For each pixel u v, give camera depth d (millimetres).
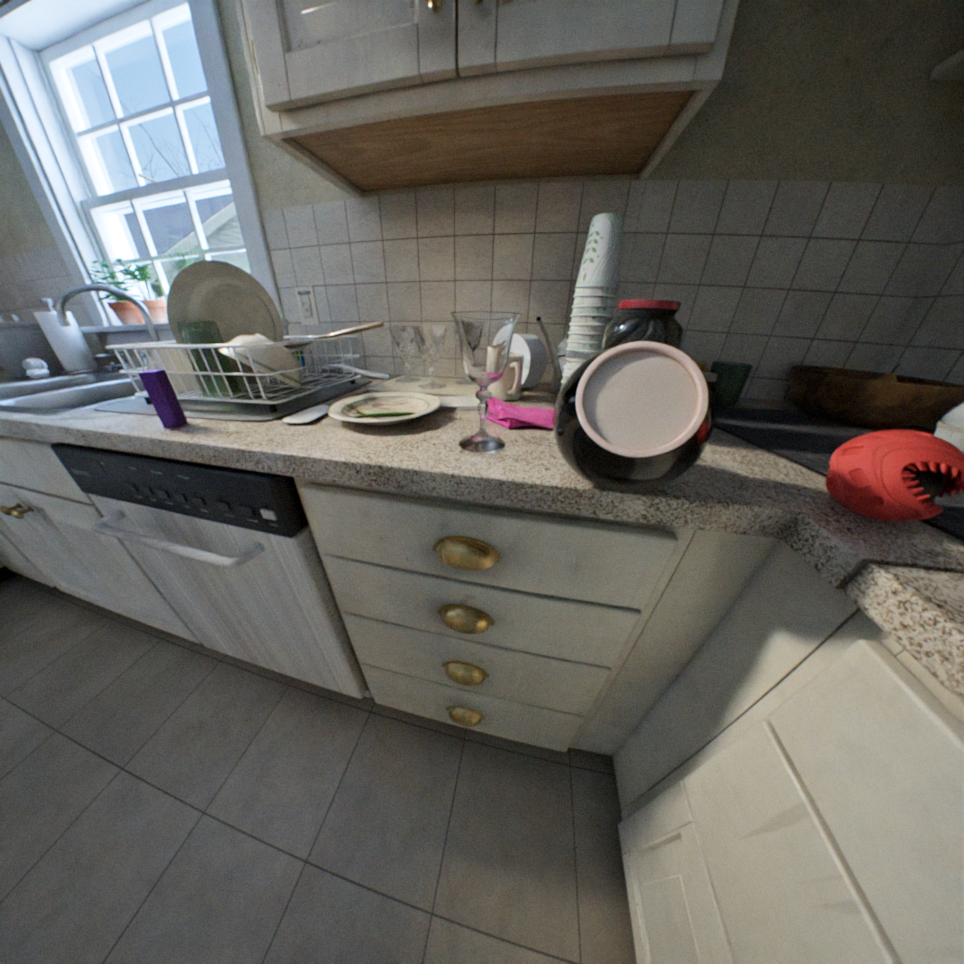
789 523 269
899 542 218
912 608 169
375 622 535
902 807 161
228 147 710
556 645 452
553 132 475
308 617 576
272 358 501
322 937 468
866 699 193
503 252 716
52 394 714
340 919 488
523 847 582
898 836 159
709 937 281
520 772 700
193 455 408
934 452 202
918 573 187
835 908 182
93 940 435
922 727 160
